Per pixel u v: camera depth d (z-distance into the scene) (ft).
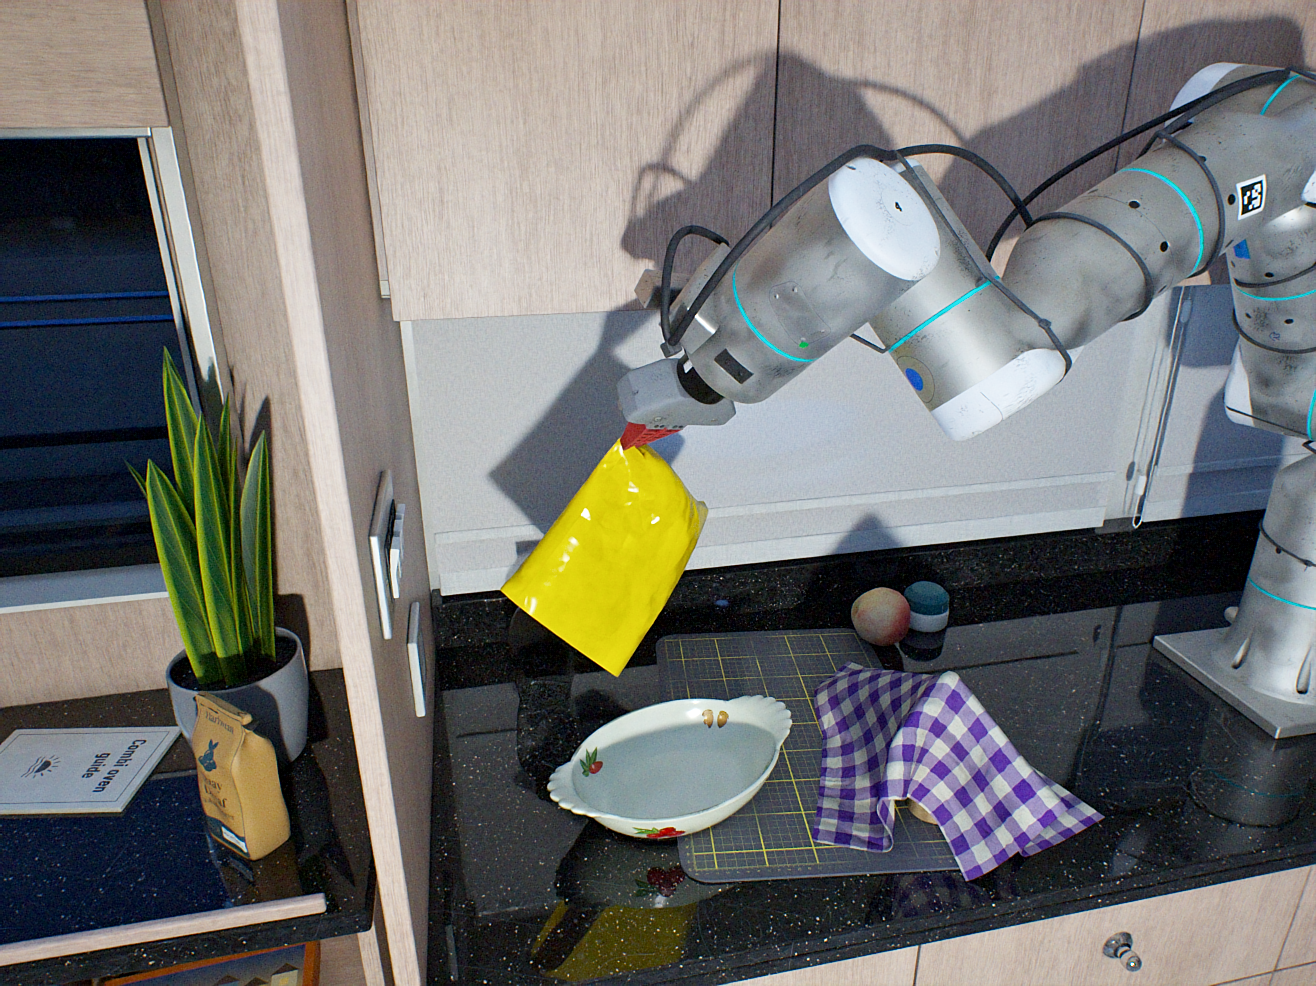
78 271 9.689
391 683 2.272
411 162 2.717
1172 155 2.290
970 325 2.151
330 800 3.326
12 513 8.869
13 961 2.660
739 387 2.303
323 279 1.730
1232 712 3.583
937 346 2.185
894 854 2.875
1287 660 3.558
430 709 3.477
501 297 2.922
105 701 3.915
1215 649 3.859
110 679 3.946
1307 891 3.118
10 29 2.854
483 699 3.696
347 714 3.820
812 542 4.321
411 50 2.607
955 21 2.908
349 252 2.173
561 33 2.675
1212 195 2.232
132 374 10.050
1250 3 3.099
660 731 3.342
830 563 4.343
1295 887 3.094
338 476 1.791
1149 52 3.086
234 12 3.141
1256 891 3.053
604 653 2.970
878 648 4.045
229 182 3.332
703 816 2.825
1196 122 2.396
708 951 2.551
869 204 1.909
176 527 3.065
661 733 3.341
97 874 2.996
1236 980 3.237
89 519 8.971
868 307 2.028
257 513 3.323
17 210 9.168
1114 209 2.228
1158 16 3.046
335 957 4.211
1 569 3.957
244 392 3.621
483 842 2.949
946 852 2.882
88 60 2.929
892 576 4.449
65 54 2.910
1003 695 3.702
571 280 2.951
